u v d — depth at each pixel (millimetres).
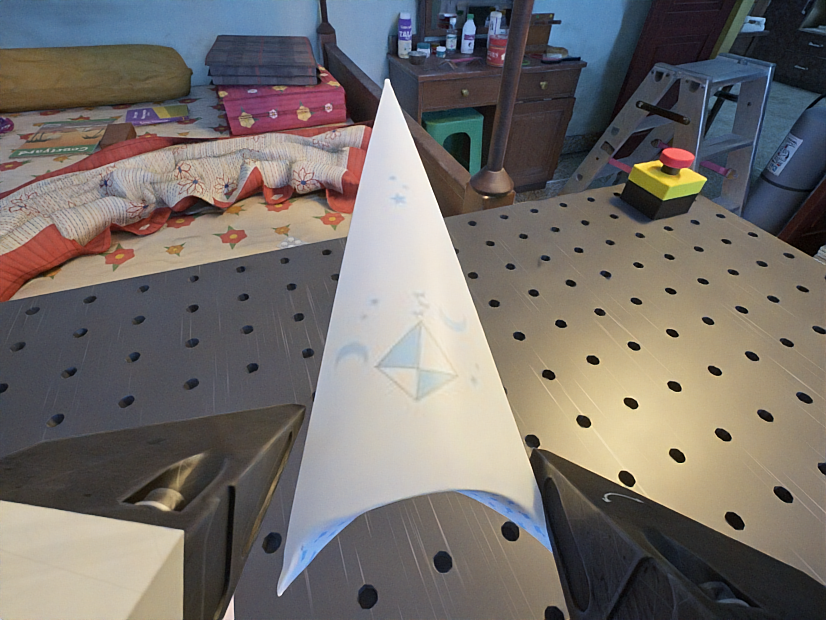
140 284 437
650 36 2047
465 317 120
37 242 734
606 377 362
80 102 1366
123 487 53
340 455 92
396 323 109
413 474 86
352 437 94
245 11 1608
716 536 76
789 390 357
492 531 268
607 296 442
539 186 2298
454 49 1862
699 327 411
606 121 2656
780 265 491
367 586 249
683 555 68
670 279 466
